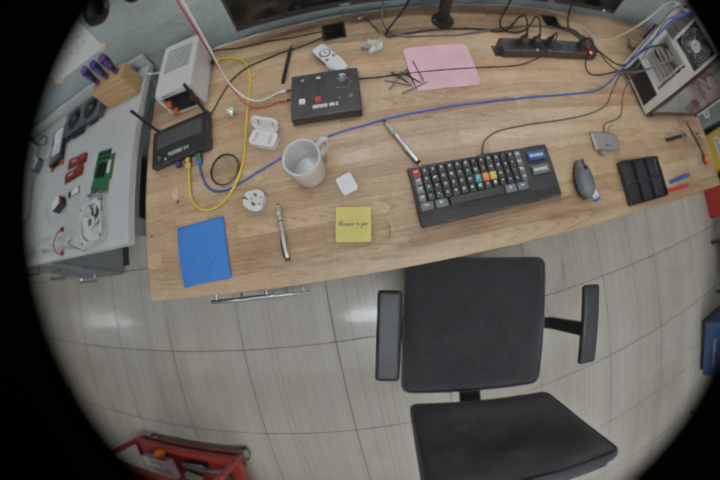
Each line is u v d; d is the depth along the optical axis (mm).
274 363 1345
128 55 721
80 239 627
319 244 723
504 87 812
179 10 658
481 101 795
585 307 762
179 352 1333
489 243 726
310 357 1356
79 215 642
